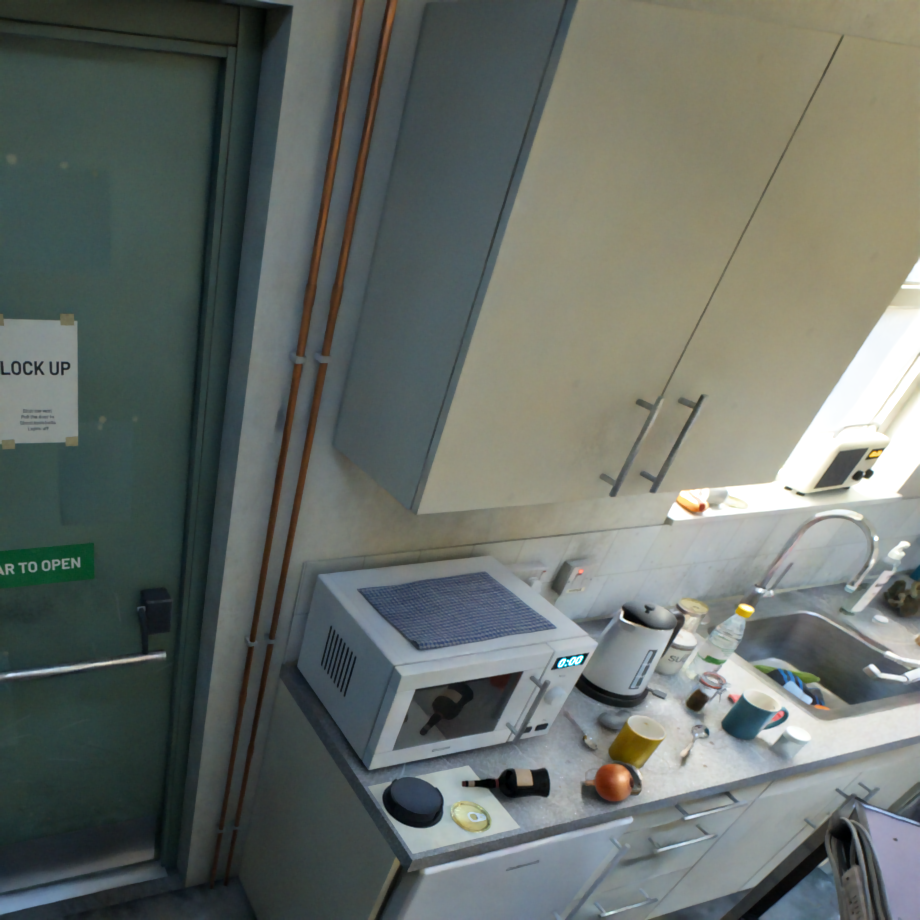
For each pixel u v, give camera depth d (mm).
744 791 1725
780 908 2429
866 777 1934
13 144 1034
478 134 927
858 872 1208
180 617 1687
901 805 2279
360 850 1518
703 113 891
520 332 1014
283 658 1747
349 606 1465
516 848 1454
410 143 1051
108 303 1212
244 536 1473
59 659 1685
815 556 2167
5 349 1209
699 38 833
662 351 1113
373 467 1271
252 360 1234
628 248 980
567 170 886
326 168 1057
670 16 808
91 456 1381
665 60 837
